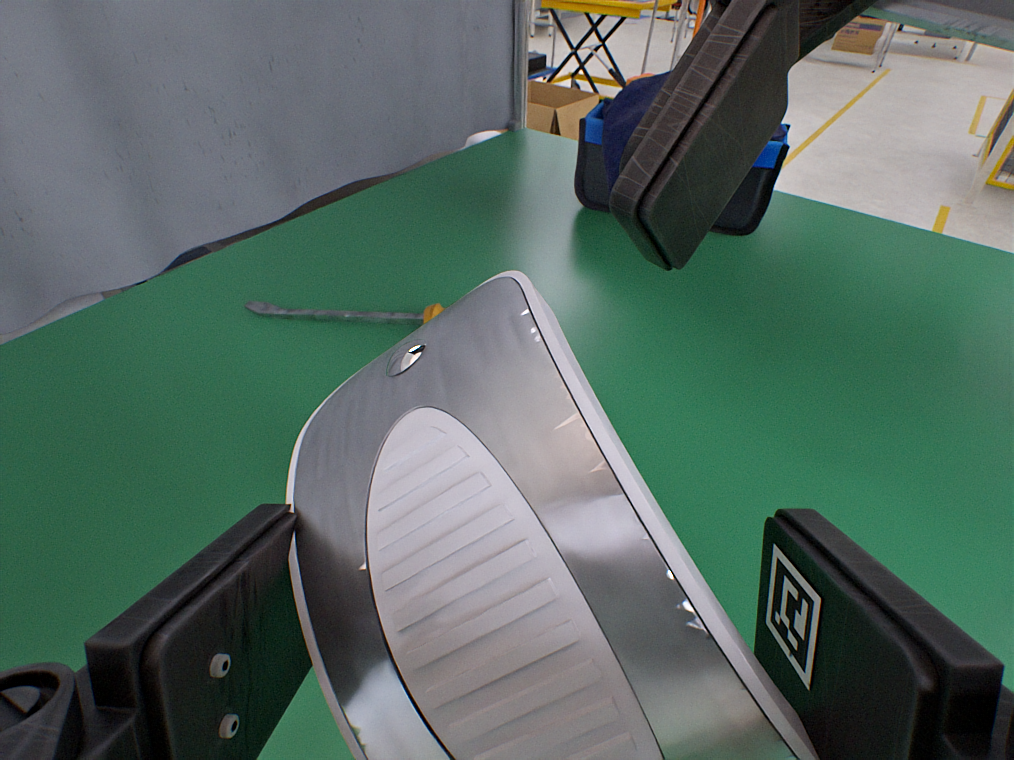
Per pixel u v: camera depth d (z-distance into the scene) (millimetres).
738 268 681
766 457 446
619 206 84
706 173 90
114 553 375
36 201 553
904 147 3742
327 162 832
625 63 5695
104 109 559
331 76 778
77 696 52
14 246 556
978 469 436
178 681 58
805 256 707
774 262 694
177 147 645
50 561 369
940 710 50
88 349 550
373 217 786
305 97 754
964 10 99
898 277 668
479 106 1053
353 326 582
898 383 517
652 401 496
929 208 2953
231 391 503
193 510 403
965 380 520
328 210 804
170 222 677
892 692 55
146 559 372
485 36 980
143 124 608
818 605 70
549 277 661
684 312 606
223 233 733
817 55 6220
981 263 699
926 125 4162
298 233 747
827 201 3002
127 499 410
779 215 802
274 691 80
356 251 708
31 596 350
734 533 391
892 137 3909
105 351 548
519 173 919
